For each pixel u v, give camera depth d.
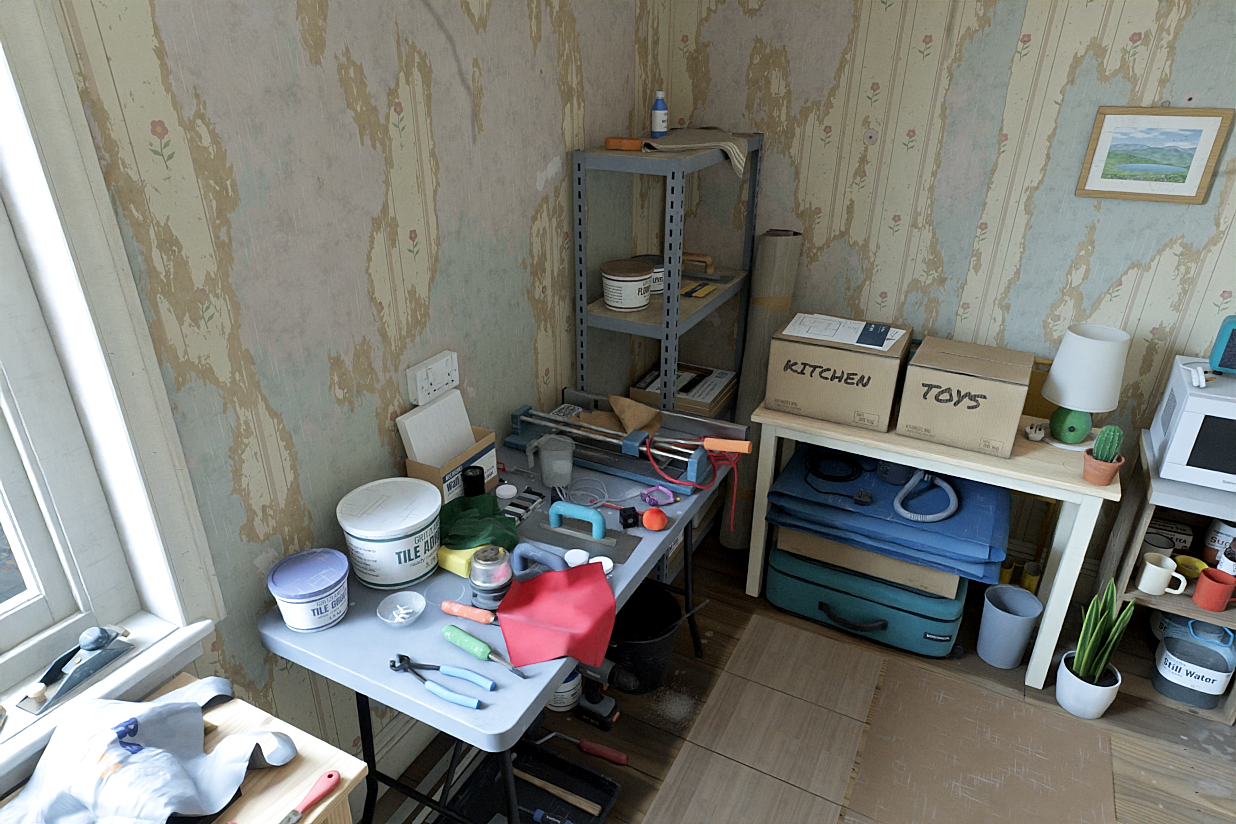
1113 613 2.230
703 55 2.689
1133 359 2.452
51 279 1.172
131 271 1.201
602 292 2.631
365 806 1.864
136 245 1.219
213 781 1.188
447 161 1.806
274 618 1.549
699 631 2.650
